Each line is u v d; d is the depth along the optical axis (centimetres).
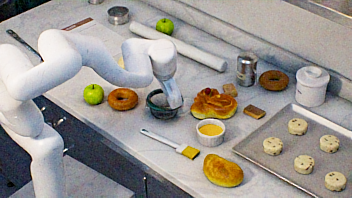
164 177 210.1
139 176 226.0
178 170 207.1
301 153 212.6
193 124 224.7
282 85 237.3
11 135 196.9
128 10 277.1
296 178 203.6
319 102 231.3
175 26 274.9
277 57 249.1
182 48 255.0
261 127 220.6
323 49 235.7
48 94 239.8
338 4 189.7
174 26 274.9
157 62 189.9
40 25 276.5
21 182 303.1
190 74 247.8
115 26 275.3
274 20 246.0
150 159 211.2
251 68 236.4
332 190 198.8
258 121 225.7
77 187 218.7
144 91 239.7
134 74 183.9
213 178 200.6
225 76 246.5
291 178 203.7
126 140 218.6
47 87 169.2
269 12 246.0
